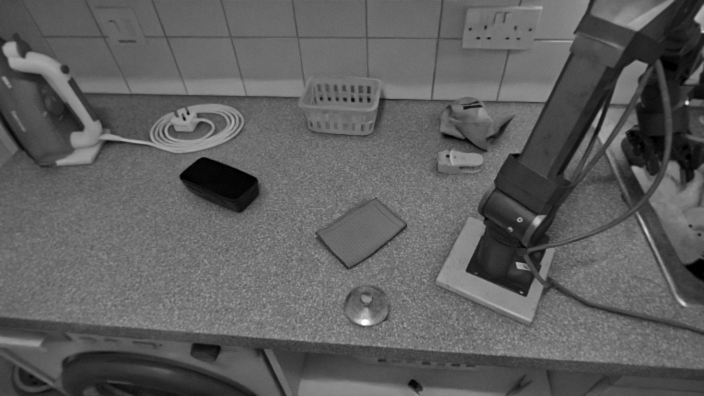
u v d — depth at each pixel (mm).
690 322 582
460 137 860
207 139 904
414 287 638
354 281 649
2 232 745
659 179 473
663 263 646
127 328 612
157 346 764
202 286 652
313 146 883
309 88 916
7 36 968
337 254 675
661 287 620
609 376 706
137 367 809
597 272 644
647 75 437
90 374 821
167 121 958
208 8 871
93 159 870
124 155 885
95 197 799
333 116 949
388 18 852
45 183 833
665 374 558
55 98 816
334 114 954
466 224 700
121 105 1021
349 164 839
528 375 974
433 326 592
